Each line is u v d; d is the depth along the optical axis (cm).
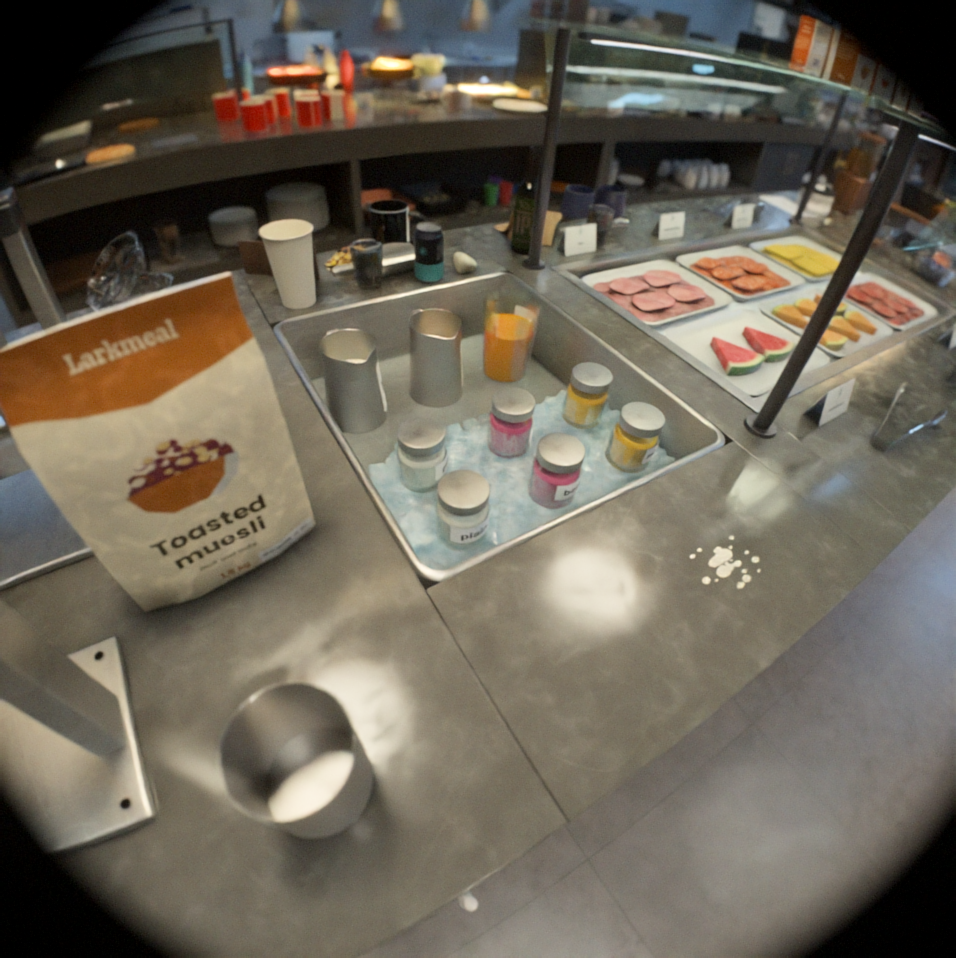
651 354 86.1
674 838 111.9
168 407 36.2
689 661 48.3
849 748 127.0
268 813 35.2
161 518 40.4
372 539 55.9
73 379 32.6
